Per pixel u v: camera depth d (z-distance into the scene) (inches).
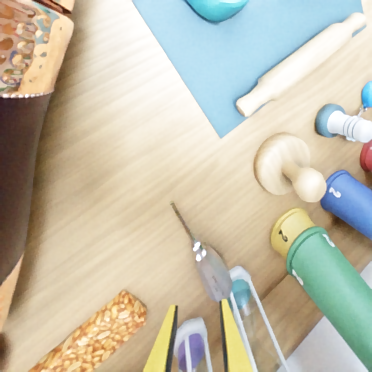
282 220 9.06
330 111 8.45
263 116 7.78
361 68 9.55
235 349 3.56
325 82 8.77
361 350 5.43
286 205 9.27
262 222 8.86
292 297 9.39
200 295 8.23
